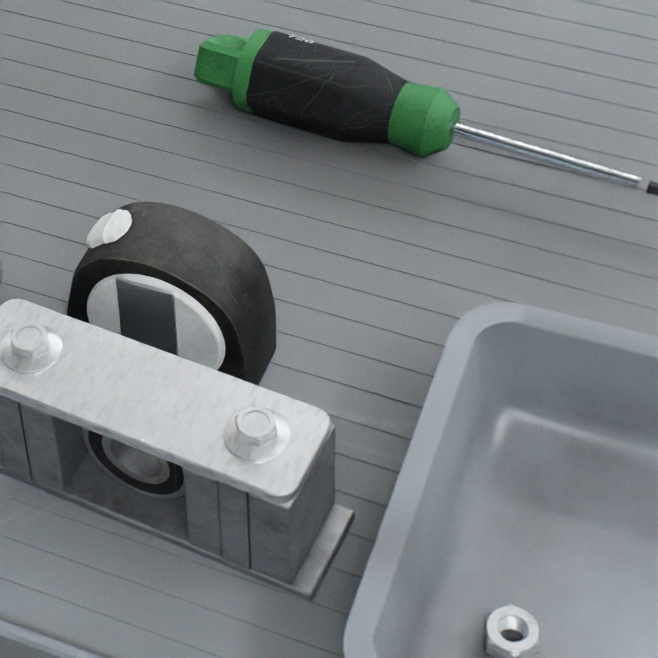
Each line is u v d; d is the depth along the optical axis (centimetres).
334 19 66.8
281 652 49.0
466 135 59.9
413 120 59.7
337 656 48.8
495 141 59.5
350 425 54.0
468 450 51.9
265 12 67.4
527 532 50.8
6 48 67.1
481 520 51.2
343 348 56.0
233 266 52.8
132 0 68.5
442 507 50.0
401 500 48.0
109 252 52.8
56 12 68.4
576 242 58.3
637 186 57.9
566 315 51.9
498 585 49.7
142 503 52.3
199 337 52.8
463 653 48.4
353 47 65.7
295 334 56.5
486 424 53.0
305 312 57.2
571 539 50.6
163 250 52.4
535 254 58.1
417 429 49.6
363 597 46.1
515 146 59.3
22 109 64.7
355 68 60.7
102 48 66.7
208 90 64.7
